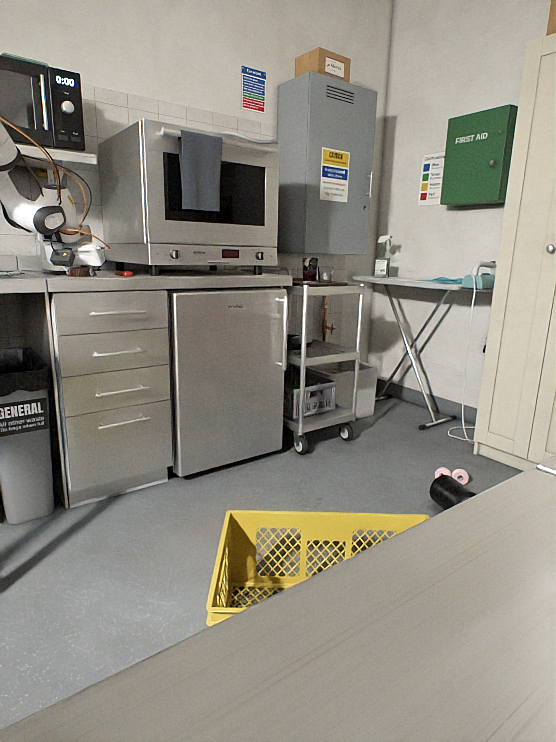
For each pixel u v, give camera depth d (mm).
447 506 1823
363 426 2798
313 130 2485
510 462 2315
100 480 1828
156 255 1791
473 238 2749
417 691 119
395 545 178
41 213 1457
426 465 2301
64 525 1730
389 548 177
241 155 1912
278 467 2238
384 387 3206
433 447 2518
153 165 1714
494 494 219
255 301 2066
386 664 127
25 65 1617
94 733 107
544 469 250
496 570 166
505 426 2275
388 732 109
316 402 2702
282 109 2624
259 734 107
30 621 1284
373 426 2802
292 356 2284
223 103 2471
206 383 2006
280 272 2913
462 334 2885
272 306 2126
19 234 2050
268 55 2564
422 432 2728
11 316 2098
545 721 112
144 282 1756
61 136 1722
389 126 3136
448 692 119
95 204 2205
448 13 2704
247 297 2037
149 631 1261
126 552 1585
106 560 1542
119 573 1483
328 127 2538
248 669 124
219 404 2068
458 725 111
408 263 3148
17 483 1690
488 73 2561
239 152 1904
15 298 2093
